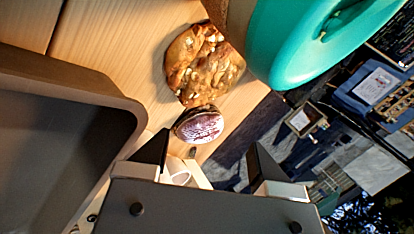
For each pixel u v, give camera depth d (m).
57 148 0.213
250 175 0.153
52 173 0.235
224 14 0.118
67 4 0.138
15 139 0.181
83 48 0.161
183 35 0.194
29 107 0.168
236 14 0.107
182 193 0.105
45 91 0.112
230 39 0.128
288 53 0.091
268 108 2.819
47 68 0.132
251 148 0.160
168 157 0.336
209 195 0.106
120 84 0.203
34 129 0.184
